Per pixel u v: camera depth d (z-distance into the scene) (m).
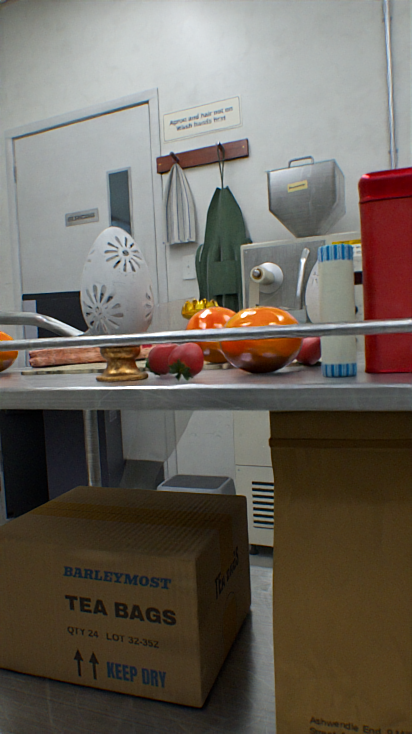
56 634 0.515
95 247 0.366
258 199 2.350
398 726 0.363
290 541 0.391
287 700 0.386
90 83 2.670
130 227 2.631
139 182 2.596
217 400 0.309
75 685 0.514
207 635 0.487
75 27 2.684
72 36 2.696
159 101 2.516
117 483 2.484
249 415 1.918
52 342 0.356
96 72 2.651
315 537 0.387
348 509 0.384
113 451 2.435
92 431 0.834
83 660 0.507
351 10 2.123
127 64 2.573
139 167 2.590
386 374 0.321
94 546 0.501
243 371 0.413
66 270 2.820
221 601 0.532
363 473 0.386
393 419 0.379
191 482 2.237
